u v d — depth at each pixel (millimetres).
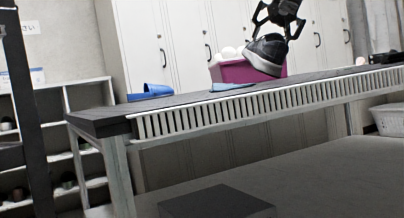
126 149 562
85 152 2023
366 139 2248
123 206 566
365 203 1252
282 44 820
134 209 566
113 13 1919
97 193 2360
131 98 1704
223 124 587
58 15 2278
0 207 1864
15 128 2005
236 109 599
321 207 1280
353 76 709
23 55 864
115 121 544
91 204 2343
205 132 619
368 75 728
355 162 1778
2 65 2140
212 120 580
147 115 535
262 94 626
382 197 1281
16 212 2154
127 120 552
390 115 3118
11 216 2142
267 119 672
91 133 592
